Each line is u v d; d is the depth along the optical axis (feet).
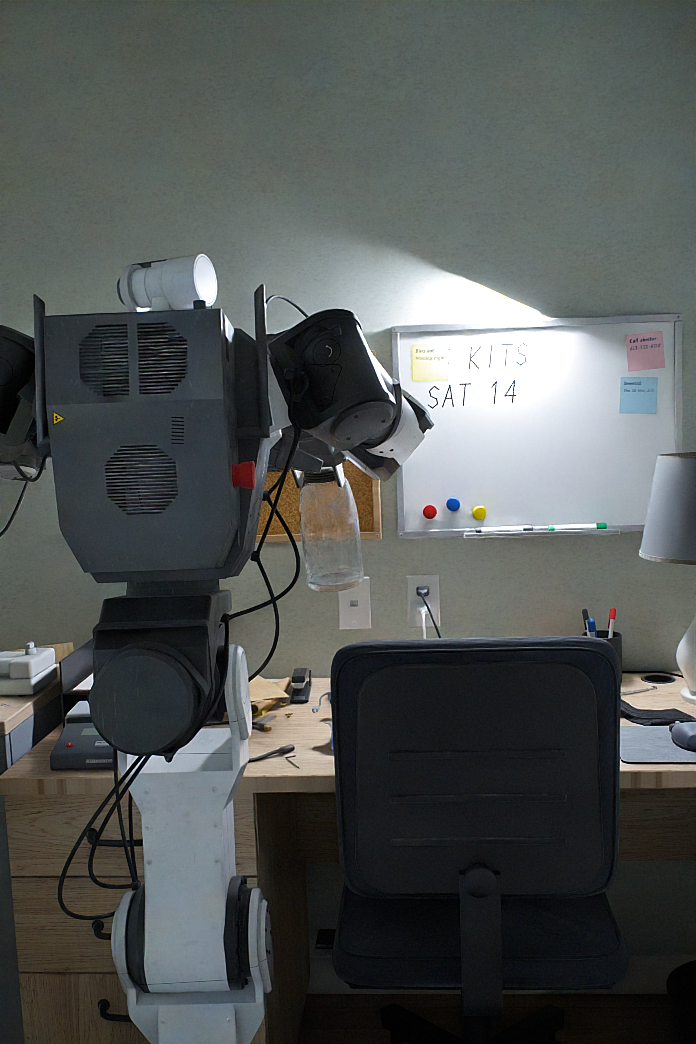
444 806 5.077
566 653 4.931
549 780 5.011
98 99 7.177
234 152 7.150
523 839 5.072
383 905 5.924
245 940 4.334
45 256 7.324
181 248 7.249
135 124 7.178
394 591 7.408
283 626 7.495
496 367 7.144
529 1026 6.567
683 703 6.452
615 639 6.910
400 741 5.020
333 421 4.151
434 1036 6.449
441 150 7.049
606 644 4.958
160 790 4.343
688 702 6.459
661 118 6.922
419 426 4.965
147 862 4.337
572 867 5.101
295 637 7.498
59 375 3.746
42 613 7.616
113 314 3.746
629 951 7.577
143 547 3.868
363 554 7.395
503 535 7.111
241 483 3.900
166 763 4.400
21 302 7.373
